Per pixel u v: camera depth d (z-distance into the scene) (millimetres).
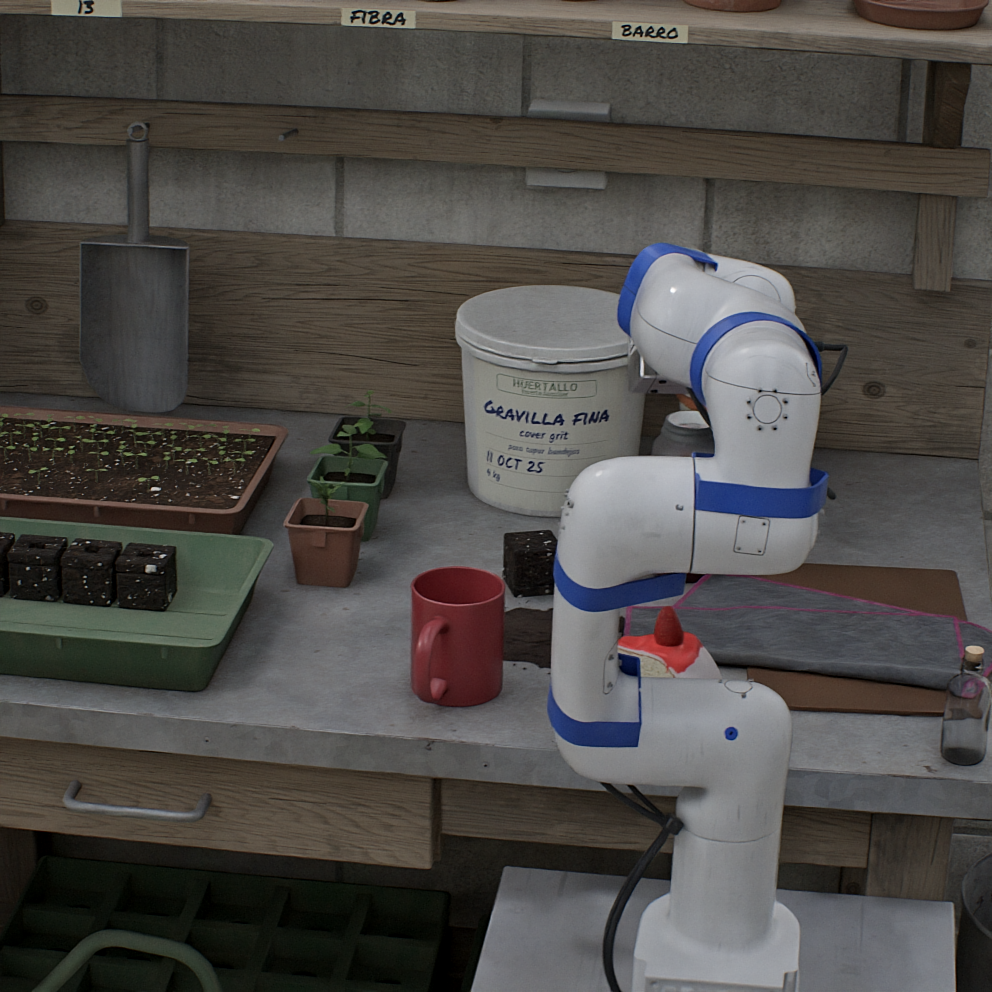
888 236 2778
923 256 2706
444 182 2818
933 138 2616
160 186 2862
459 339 2636
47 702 2246
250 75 2801
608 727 1880
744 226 2795
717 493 1769
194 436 2710
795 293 2781
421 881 3154
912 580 2518
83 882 3077
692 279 1887
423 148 2713
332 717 2238
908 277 2762
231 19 2457
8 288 2894
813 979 2066
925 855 2237
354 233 2854
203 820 2304
